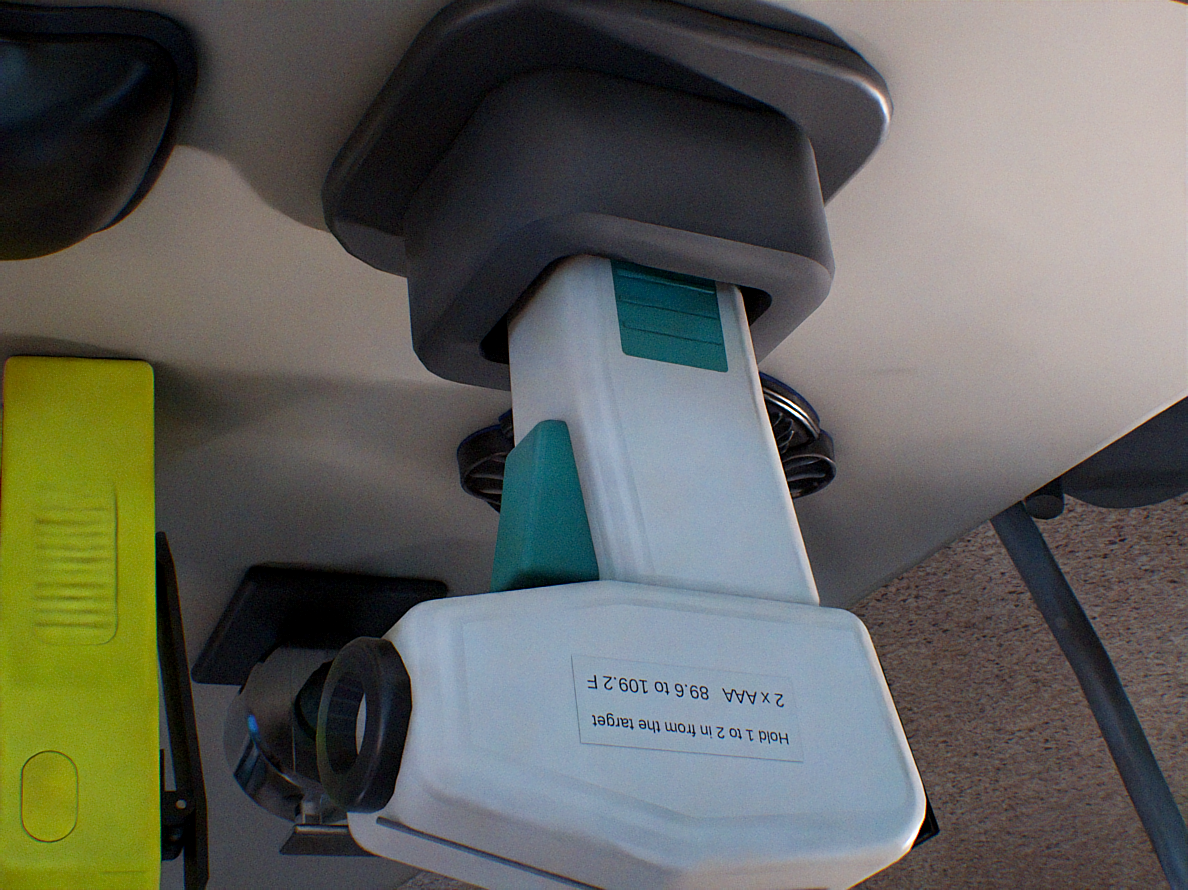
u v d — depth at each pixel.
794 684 0.403
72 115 0.416
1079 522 2.435
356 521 0.616
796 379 0.573
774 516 0.425
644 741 0.381
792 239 0.439
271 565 0.635
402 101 0.440
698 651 0.396
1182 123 0.491
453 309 0.443
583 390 0.422
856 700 0.408
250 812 0.812
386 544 0.631
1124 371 0.588
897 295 0.542
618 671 0.386
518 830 0.372
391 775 0.370
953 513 0.653
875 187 0.500
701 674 0.394
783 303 0.453
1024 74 0.469
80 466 0.510
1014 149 0.492
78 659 0.487
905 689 2.818
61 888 0.462
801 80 0.447
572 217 0.419
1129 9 0.453
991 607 2.616
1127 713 1.270
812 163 0.457
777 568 0.419
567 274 0.435
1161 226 0.527
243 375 0.542
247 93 0.447
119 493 0.509
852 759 0.401
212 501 0.597
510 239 0.423
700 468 0.422
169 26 0.420
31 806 0.465
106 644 0.491
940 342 0.564
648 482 0.414
